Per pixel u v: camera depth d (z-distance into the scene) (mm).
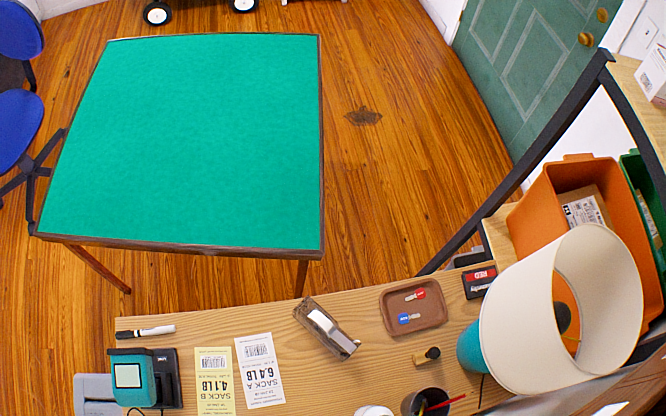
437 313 782
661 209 815
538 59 1504
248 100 1153
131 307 1565
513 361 450
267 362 744
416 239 1715
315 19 2419
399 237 1720
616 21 902
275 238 954
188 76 1204
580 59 1205
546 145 663
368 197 1811
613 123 1092
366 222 1754
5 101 1469
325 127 1994
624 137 1040
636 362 392
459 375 720
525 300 436
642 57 835
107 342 1488
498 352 483
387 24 2419
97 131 1108
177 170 1041
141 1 2578
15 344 1445
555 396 556
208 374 730
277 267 1658
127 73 1221
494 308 515
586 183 875
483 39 1942
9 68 1972
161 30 2386
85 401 1048
